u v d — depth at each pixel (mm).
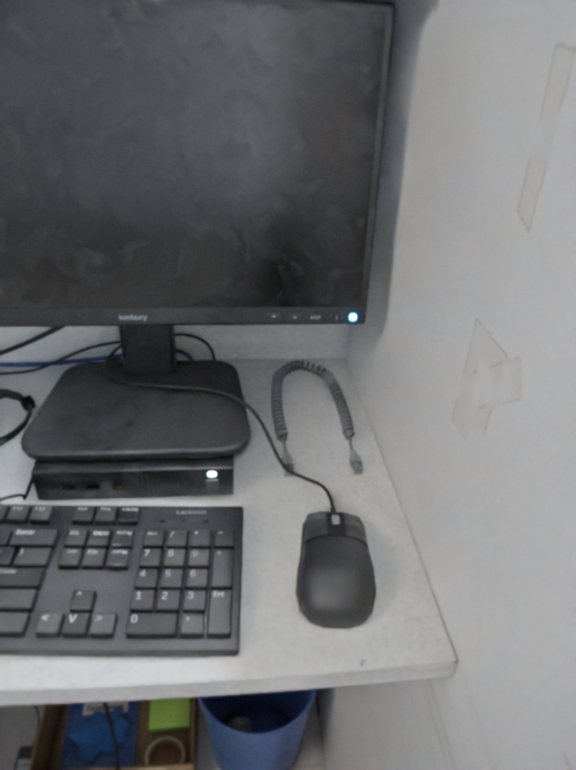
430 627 411
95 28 401
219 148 451
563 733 259
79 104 424
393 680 390
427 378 448
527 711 293
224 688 374
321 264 506
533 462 289
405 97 484
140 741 1001
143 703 1063
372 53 429
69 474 489
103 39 405
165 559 429
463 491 380
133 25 403
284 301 519
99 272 488
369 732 654
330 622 402
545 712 276
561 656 263
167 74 421
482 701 349
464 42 358
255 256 496
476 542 360
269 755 865
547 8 261
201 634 382
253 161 458
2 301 491
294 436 608
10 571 412
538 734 282
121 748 977
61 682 361
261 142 452
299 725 862
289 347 750
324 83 436
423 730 462
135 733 1002
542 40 267
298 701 999
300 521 500
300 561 434
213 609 396
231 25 410
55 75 413
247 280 506
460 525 385
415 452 480
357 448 595
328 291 519
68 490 498
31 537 439
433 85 417
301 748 1009
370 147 463
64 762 949
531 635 291
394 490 540
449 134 390
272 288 512
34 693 358
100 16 398
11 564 421
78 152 441
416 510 479
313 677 377
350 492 535
